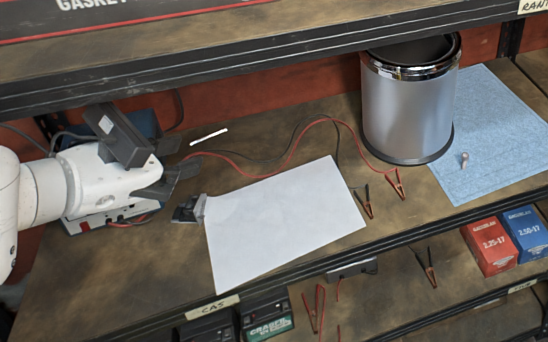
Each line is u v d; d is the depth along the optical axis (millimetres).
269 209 976
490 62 1407
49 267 885
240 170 1054
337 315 1180
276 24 603
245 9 636
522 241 1265
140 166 586
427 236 978
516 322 1494
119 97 564
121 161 574
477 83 1319
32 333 794
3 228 453
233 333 1067
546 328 1510
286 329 1143
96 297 837
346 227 940
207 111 1185
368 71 978
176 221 950
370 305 1199
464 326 1483
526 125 1179
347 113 1219
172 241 921
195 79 585
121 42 569
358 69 1279
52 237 935
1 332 1263
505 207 1022
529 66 1390
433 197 1000
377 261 1295
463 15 677
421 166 1070
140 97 1100
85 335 788
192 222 953
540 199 1055
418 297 1215
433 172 1053
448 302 1205
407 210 973
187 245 913
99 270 877
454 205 981
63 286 855
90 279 864
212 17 618
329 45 625
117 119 609
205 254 897
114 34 583
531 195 1030
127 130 596
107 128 601
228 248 905
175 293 838
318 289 1215
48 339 786
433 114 1000
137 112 1041
